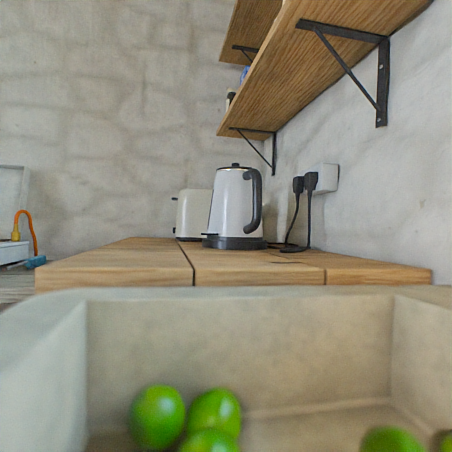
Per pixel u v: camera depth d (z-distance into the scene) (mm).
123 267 364
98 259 433
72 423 241
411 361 325
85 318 278
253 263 454
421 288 394
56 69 1163
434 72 480
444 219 454
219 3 1286
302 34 579
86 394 279
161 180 1252
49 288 340
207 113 1287
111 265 377
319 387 332
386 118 590
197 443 206
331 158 774
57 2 1151
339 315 337
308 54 645
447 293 366
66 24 1160
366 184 628
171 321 296
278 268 407
